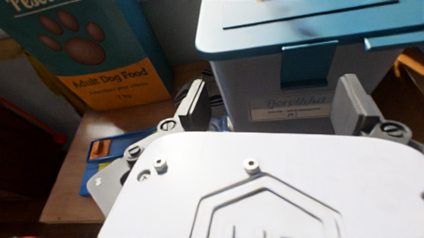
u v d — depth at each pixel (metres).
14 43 0.799
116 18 0.514
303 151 0.069
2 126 1.138
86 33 0.544
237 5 0.326
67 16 0.505
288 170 0.064
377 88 0.573
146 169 0.075
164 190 0.067
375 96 0.586
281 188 0.060
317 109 0.394
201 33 0.313
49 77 0.899
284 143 0.072
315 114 0.407
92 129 0.787
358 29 0.248
